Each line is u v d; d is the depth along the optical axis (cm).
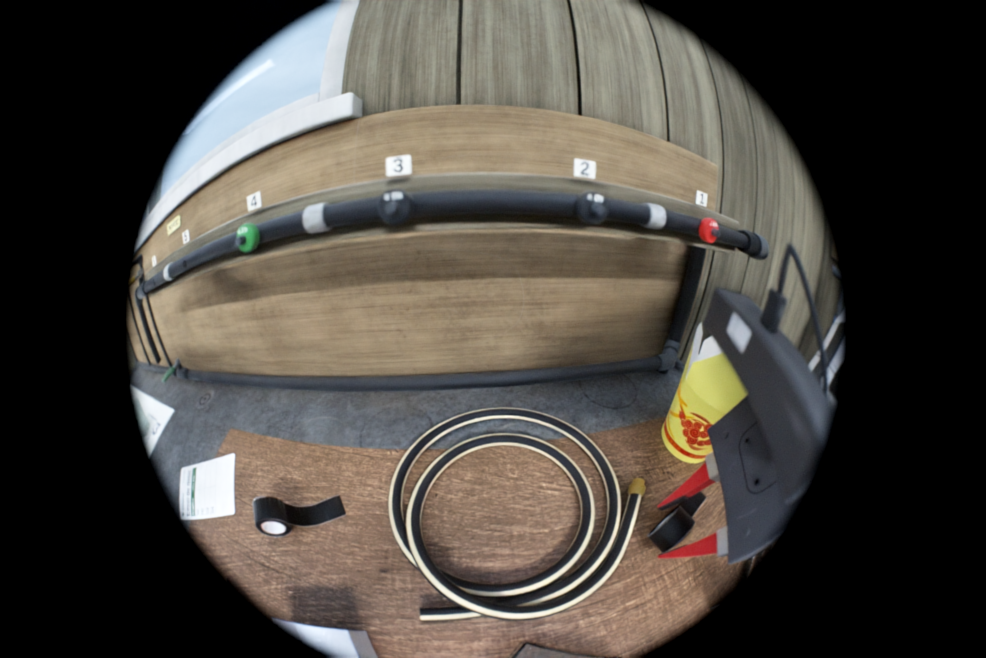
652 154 24.5
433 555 17.6
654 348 40.0
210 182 18.5
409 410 34.0
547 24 16.5
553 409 34.2
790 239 32.4
